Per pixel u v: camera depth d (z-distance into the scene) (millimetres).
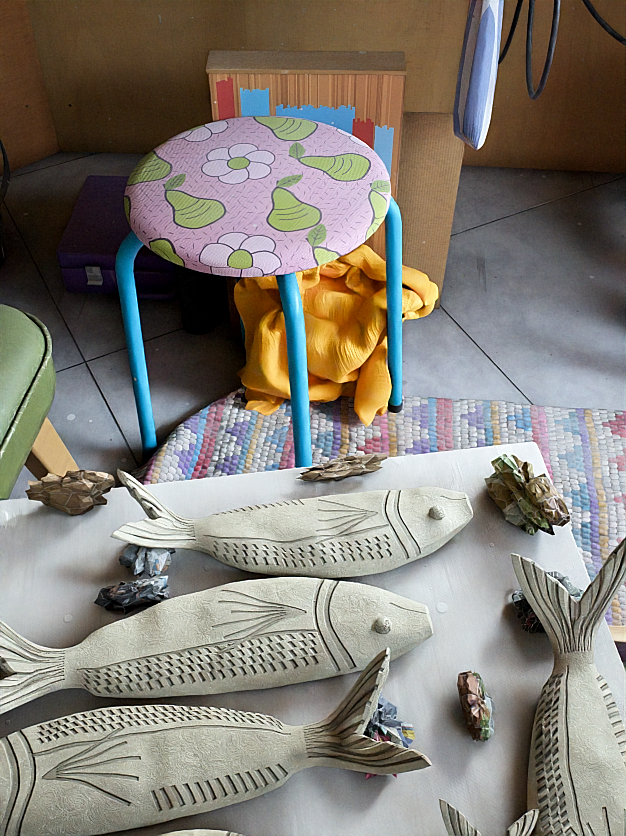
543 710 381
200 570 440
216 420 1396
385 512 444
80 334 1546
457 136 1203
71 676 387
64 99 1833
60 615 424
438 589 434
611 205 1798
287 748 367
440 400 1437
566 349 1523
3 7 1658
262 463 1351
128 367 1493
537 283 1637
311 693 399
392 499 451
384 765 339
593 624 399
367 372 1357
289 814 364
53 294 1615
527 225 1752
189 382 1471
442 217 1419
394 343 1307
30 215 1773
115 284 1596
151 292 1605
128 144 1904
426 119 1274
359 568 430
